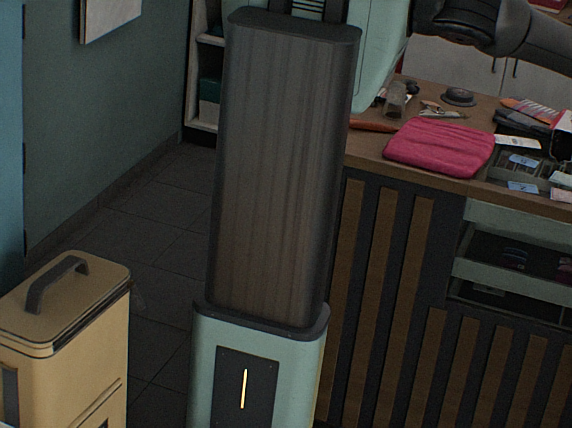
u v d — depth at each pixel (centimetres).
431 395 263.1
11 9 137.6
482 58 389.9
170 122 441.4
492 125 267.5
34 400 137.7
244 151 162.2
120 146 400.0
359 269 254.9
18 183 151.8
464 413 261.9
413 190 240.7
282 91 155.8
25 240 158.3
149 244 376.7
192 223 394.5
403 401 267.0
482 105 279.7
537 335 244.5
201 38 432.5
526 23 163.6
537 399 252.4
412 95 279.4
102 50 364.6
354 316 261.2
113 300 146.9
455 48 392.1
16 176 150.8
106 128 384.2
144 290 349.5
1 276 153.8
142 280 354.8
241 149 162.2
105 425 154.8
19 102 146.2
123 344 154.3
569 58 172.8
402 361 261.8
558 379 247.0
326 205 163.3
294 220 164.8
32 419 139.4
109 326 148.3
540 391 251.2
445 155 242.9
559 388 248.0
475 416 260.1
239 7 159.8
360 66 162.6
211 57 456.5
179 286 354.0
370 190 244.7
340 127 157.4
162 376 308.9
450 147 246.3
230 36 154.9
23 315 137.6
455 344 254.2
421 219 242.2
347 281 256.6
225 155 163.6
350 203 247.2
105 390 152.8
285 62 153.6
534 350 246.1
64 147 356.5
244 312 175.6
